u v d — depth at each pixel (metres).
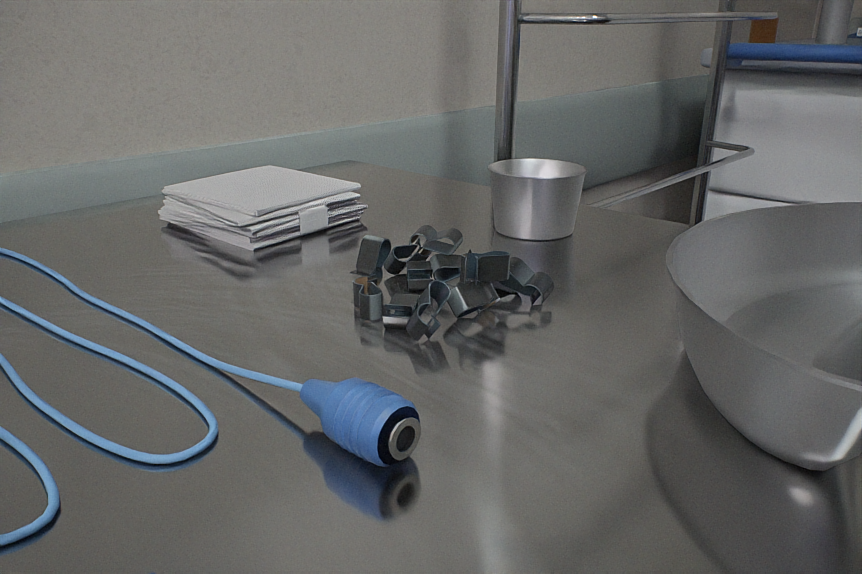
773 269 0.397
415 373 0.306
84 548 0.207
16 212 0.560
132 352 0.323
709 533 0.214
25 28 0.557
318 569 0.199
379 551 0.206
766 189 1.214
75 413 0.275
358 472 0.241
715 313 0.360
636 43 1.235
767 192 1.214
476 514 0.221
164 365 0.312
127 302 0.378
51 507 0.219
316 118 0.776
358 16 0.786
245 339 0.336
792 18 1.743
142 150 0.644
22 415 0.274
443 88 0.910
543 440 0.259
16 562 0.202
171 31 0.639
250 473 0.240
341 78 0.788
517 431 0.265
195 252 0.455
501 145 0.752
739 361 0.246
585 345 0.333
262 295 0.388
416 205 0.567
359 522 0.218
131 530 0.214
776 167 1.195
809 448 0.233
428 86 0.890
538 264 0.438
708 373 0.271
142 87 0.632
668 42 1.318
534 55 1.033
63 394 0.288
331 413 0.246
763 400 0.240
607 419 0.273
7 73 0.555
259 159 0.709
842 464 0.248
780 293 0.390
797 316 0.361
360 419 0.238
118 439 0.259
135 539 0.211
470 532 0.214
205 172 0.670
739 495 0.231
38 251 0.454
